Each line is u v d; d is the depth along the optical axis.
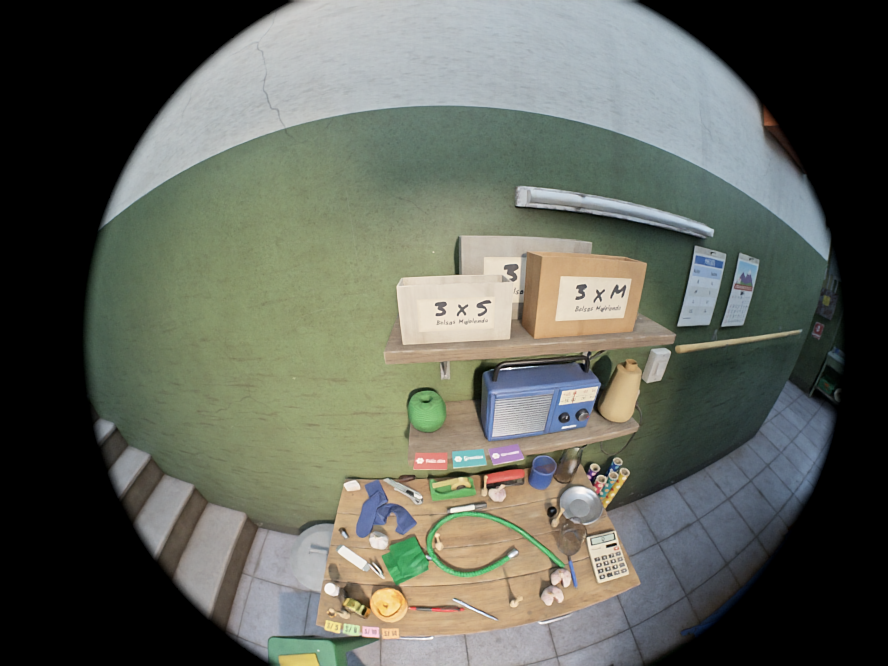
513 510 0.711
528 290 0.437
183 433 0.676
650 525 1.094
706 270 0.593
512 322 0.500
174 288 0.447
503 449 0.533
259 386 0.615
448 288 0.381
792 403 1.637
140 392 0.563
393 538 0.617
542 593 0.455
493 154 0.442
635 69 0.335
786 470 0.976
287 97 0.320
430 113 0.391
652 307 0.639
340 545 0.568
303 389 0.634
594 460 0.934
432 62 0.335
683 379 0.802
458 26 0.292
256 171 0.383
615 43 0.301
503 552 0.582
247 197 0.404
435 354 0.402
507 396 0.492
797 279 0.680
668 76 0.331
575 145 0.439
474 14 0.275
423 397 0.592
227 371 0.581
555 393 0.504
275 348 0.572
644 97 0.373
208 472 0.794
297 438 0.714
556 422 0.546
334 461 0.774
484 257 0.454
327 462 0.775
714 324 0.705
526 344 0.413
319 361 0.602
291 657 0.297
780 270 0.639
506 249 0.451
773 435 1.365
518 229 0.517
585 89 0.374
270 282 0.499
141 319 0.452
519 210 0.499
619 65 0.334
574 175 0.471
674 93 0.356
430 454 0.522
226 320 0.518
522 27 0.296
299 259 0.489
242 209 0.413
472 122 0.408
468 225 0.504
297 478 0.812
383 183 0.447
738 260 0.588
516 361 0.508
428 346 0.408
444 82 0.361
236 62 0.228
